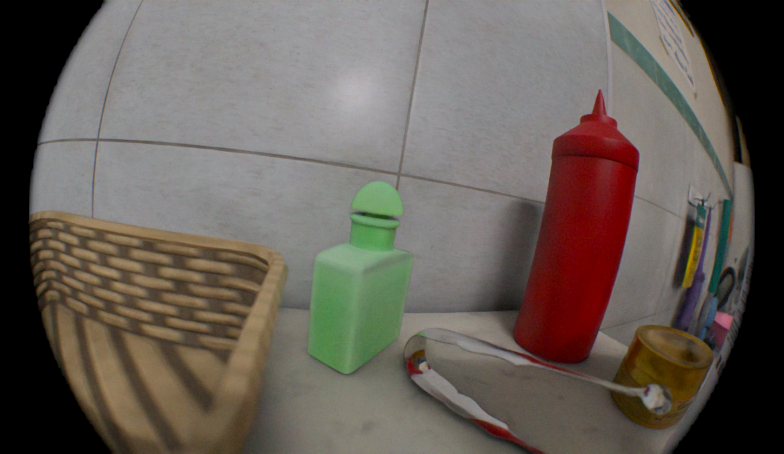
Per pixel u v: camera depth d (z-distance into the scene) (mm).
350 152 249
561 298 199
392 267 182
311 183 244
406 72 249
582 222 191
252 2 197
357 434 118
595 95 324
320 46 224
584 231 190
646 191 409
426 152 269
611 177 178
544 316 209
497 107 282
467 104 272
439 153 272
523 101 290
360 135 249
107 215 190
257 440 99
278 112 225
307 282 258
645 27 371
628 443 97
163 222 210
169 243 142
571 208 197
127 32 160
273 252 148
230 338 151
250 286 154
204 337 147
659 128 404
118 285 130
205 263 149
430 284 294
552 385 170
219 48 198
